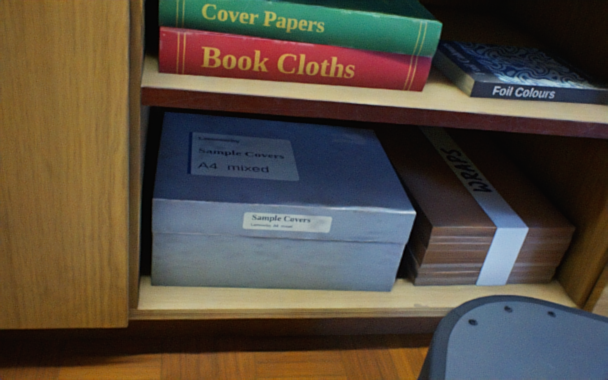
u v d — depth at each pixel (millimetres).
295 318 864
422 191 887
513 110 702
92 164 603
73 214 629
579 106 753
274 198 749
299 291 814
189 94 602
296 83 662
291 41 641
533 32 1021
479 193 910
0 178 593
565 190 923
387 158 893
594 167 862
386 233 785
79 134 583
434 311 838
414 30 649
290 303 791
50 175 601
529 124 697
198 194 728
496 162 1014
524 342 577
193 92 601
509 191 933
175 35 605
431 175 935
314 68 654
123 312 712
